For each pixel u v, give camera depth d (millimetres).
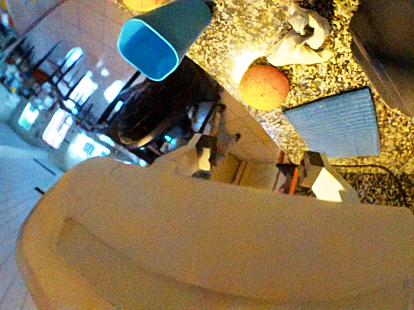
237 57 187
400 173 169
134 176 61
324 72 142
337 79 138
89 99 3755
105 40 1317
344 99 148
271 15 112
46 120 4339
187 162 92
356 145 198
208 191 55
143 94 459
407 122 97
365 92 118
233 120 2023
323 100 172
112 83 2335
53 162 4641
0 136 1826
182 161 89
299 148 315
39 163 3333
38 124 4085
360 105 137
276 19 114
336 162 284
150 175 62
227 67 212
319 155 82
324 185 74
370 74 61
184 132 614
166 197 53
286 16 106
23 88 3028
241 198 52
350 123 171
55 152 4701
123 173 63
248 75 184
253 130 2027
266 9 108
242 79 197
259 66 174
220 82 248
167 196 54
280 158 890
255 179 2697
